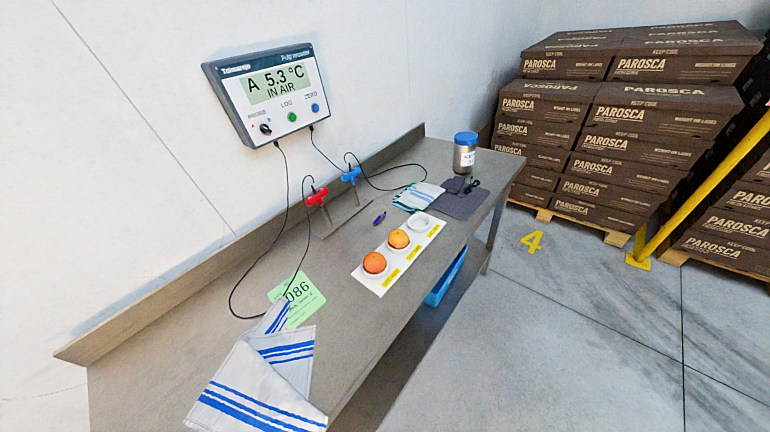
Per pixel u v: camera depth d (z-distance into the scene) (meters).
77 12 0.435
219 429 0.450
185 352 0.573
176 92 0.571
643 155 1.287
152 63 0.526
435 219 0.803
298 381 0.496
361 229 0.828
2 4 0.383
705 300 1.322
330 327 0.576
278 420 0.443
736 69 1.133
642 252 1.493
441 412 1.097
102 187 0.536
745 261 1.257
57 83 0.446
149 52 0.517
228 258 0.743
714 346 1.160
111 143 0.522
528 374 1.165
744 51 1.091
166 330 0.624
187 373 0.536
